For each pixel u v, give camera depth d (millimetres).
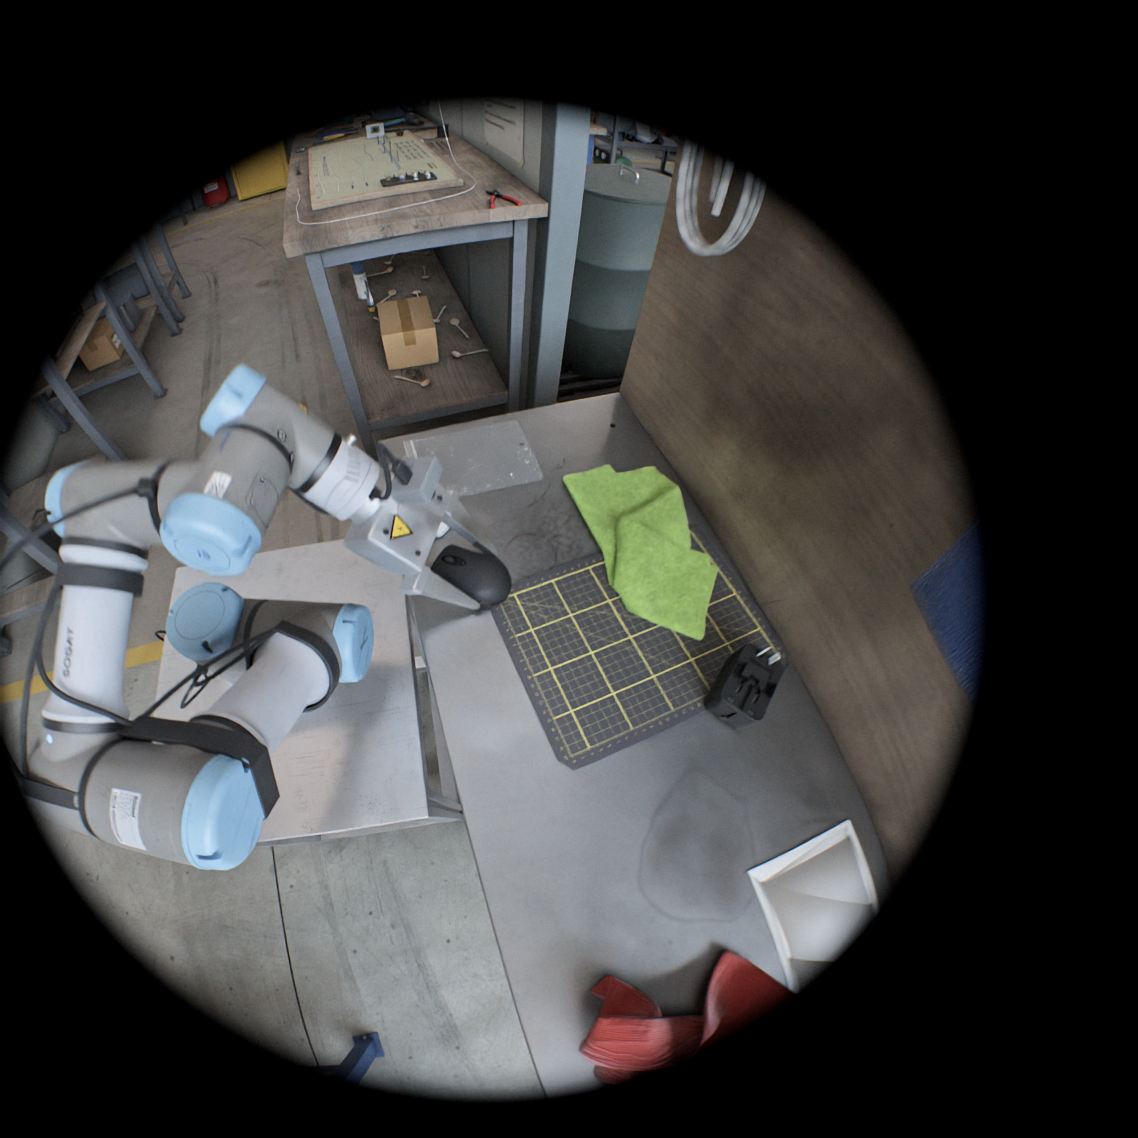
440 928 1080
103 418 2094
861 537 351
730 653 479
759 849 387
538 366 1584
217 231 3330
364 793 561
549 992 339
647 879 380
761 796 410
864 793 397
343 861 1158
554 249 1221
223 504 266
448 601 477
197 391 2144
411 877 1140
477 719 454
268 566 728
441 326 1958
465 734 447
